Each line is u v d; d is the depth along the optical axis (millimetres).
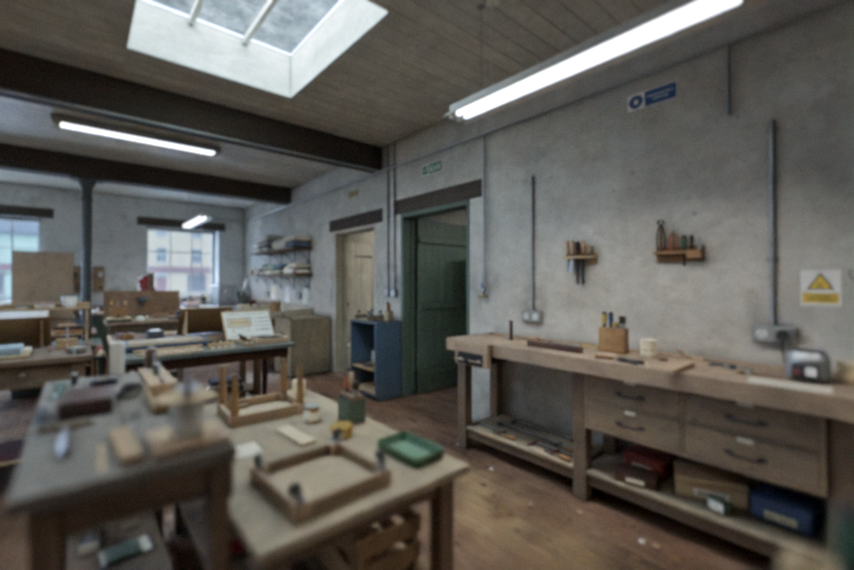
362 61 3042
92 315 5498
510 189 3492
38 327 3127
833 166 1996
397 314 4723
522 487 2601
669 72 2553
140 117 3388
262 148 4176
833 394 1602
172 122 3531
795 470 1704
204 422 1237
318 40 3221
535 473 2791
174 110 3541
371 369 4514
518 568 1865
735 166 2294
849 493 1595
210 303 8462
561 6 2438
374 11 2609
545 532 2134
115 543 1679
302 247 6330
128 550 1604
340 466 1521
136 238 7815
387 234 4847
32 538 870
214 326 4017
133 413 1378
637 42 1777
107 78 3240
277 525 1172
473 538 2084
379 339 4466
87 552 1610
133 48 2885
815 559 560
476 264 3787
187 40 3107
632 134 2722
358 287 7199
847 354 1957
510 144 3493
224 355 3311
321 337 5847
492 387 3469
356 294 7171
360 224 5353
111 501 970
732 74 2306
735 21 2297
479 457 3046
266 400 2321
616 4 2421
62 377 2654
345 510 1249
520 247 3410
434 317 4915
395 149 4766
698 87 2433
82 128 4132
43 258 4758
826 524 1889
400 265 4683
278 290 7546
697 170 2435
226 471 1124
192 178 6113
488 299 3674
